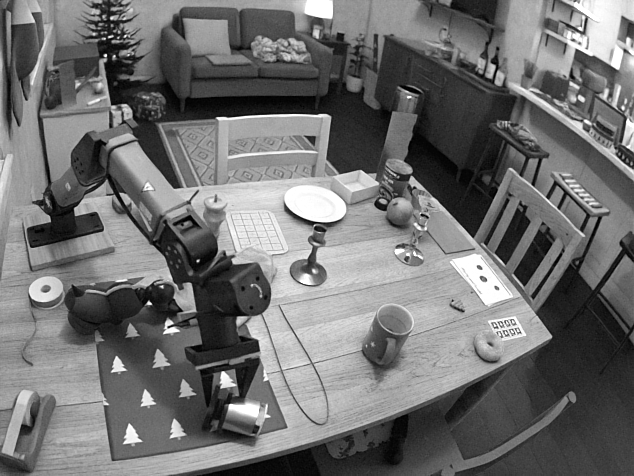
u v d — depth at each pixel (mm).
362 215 1191
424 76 2970
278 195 1251
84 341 829
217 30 3443
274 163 1490
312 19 3833
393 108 3064
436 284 973
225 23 3491
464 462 489
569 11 1967
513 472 1173
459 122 2695
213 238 629
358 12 4014
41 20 1540
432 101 2946
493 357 764
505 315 882
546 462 1163
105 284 954
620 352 1532
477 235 1418
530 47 2164
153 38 3840
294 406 727
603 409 1280
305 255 1049
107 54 3256
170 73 3505
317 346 834
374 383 759
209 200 1041
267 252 1029
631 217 1601
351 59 4122
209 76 3325
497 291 945
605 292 1847
